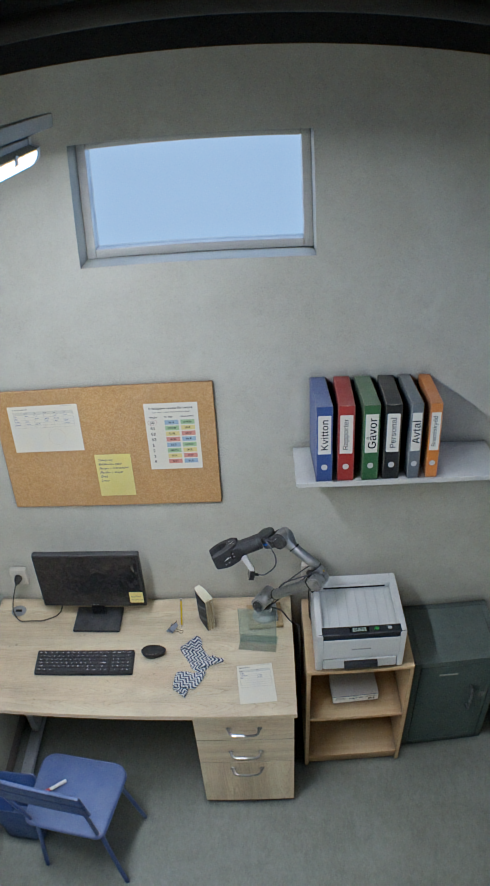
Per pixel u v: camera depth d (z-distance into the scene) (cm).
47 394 269.8
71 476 289.3
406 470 259.9
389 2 127.5
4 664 289.7
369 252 242.2
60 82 209.8
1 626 310.6
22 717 343.4
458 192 229.6
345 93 212.8
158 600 324.4
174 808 301.4
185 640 301.5
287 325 257.0
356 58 206.0
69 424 276.6
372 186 229.7
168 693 275.6
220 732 273.2
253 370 266.4
